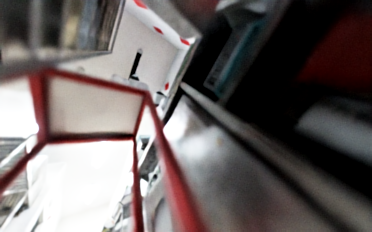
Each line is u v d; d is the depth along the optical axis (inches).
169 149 8.21
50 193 79.52
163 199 21.53
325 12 12.85
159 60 81.11
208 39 22.16
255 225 8.18
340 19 8.22
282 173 9.39
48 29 10.28
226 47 19.35
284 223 6.97
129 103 19.32
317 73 9.71
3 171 32.06
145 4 14.23
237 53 16.61
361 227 4.48
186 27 14.59
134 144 21.05
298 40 16.16
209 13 13.83
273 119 22.93
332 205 5.24
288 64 19.45
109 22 29.04
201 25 14.10
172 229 16.16
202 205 12.63
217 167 12.40
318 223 5.88
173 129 23.29
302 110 16.02
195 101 22.39
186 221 4.60
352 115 12.30
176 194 5.64
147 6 14.51
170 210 17.74
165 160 7.53
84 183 123.71
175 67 78.69
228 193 10.58
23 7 6.94
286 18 10.92
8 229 55.89
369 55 7.06
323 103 14.53
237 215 9.40
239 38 17.42
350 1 10.76
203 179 13.55
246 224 8.67
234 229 9.27
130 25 61.17
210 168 13.15
